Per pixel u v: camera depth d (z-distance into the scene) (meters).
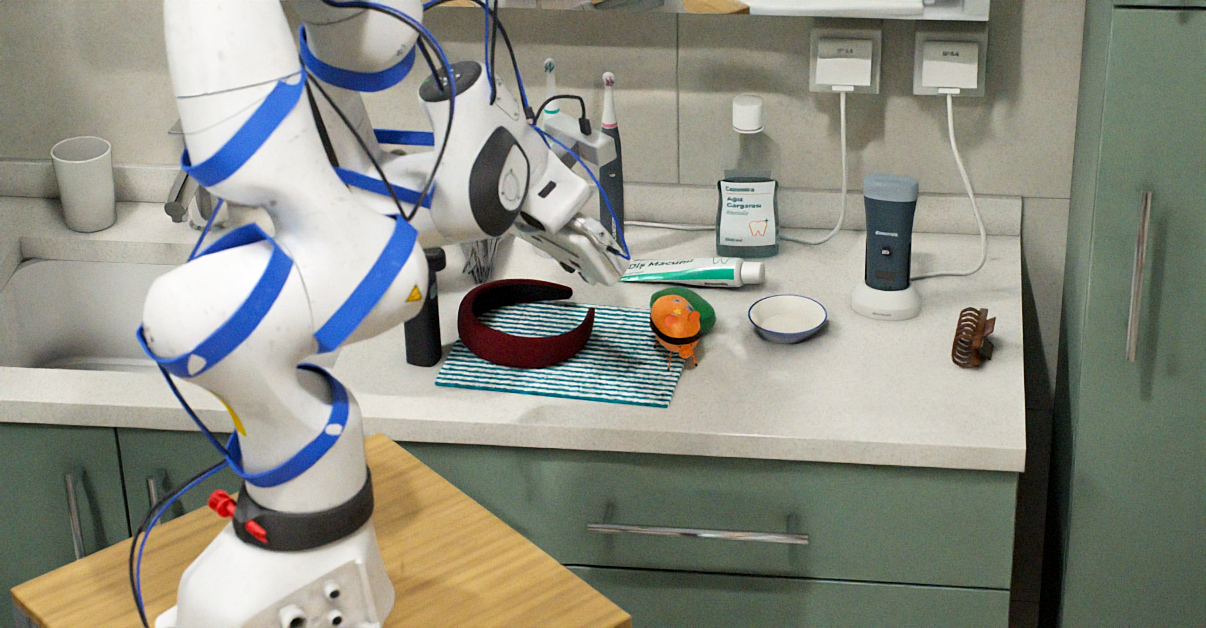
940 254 3.073
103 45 3.143
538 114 2.648
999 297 2.981
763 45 3.035
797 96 3.063
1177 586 2.869
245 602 2.312
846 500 2.780
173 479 2.876
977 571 2.806
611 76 2.963
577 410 2.788
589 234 2.621
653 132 3.111
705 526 2.821
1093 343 2.725
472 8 3.057
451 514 2.549
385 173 2.551
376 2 2.361
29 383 2.862
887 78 3.038
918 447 2.721
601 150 2.663
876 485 2.766
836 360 2.867
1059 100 3.026
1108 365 2.737
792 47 3.032
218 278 2.194
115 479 2.886
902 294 2.929
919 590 2.829
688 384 2.830
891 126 3.068
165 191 3.220
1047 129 3.046
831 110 3.067
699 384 2.829
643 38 3.050
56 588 2.458
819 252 3.084
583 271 2.692
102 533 2.927
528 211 2.609
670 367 2.855
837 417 2.765
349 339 2.258
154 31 3.125
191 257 2.290
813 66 2.993
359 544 2.350
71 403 2.826
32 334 3.182
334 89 2.444
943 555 2.801
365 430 2.796
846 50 2.955
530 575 2.457
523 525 2.850
